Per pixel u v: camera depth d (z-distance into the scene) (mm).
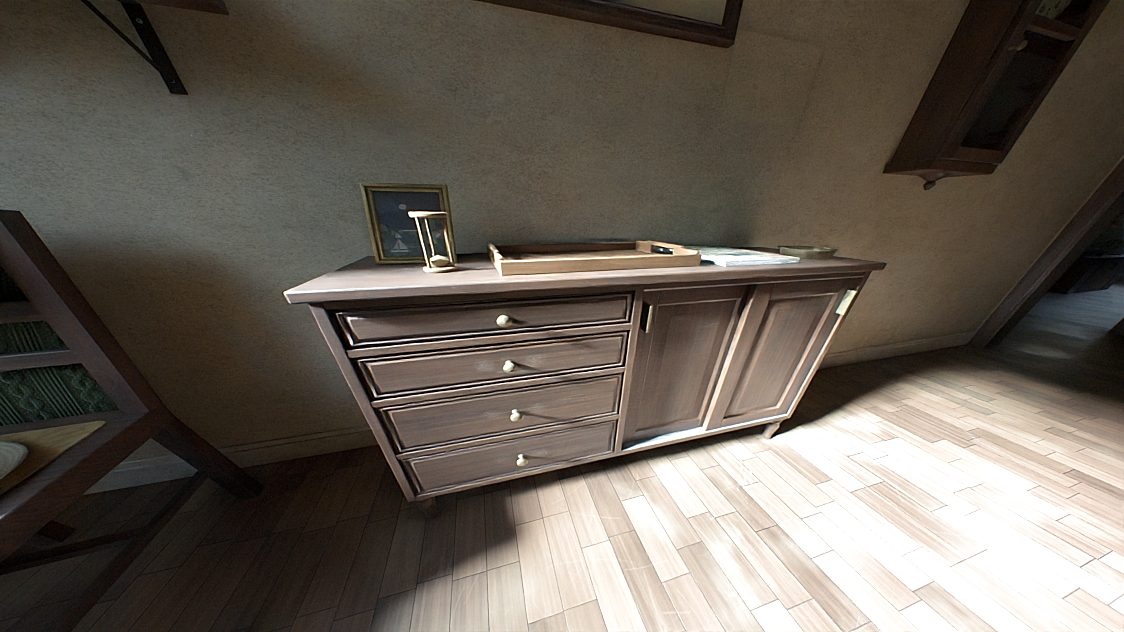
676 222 916
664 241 938
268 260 683
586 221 838
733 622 586
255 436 894
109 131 525
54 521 706
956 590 641
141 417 585
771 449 1019
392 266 585
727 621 588
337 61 557
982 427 1138
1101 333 2083
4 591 619
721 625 582
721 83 754
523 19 597
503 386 599
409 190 578
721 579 655
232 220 631
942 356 1711
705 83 744
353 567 668
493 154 698
